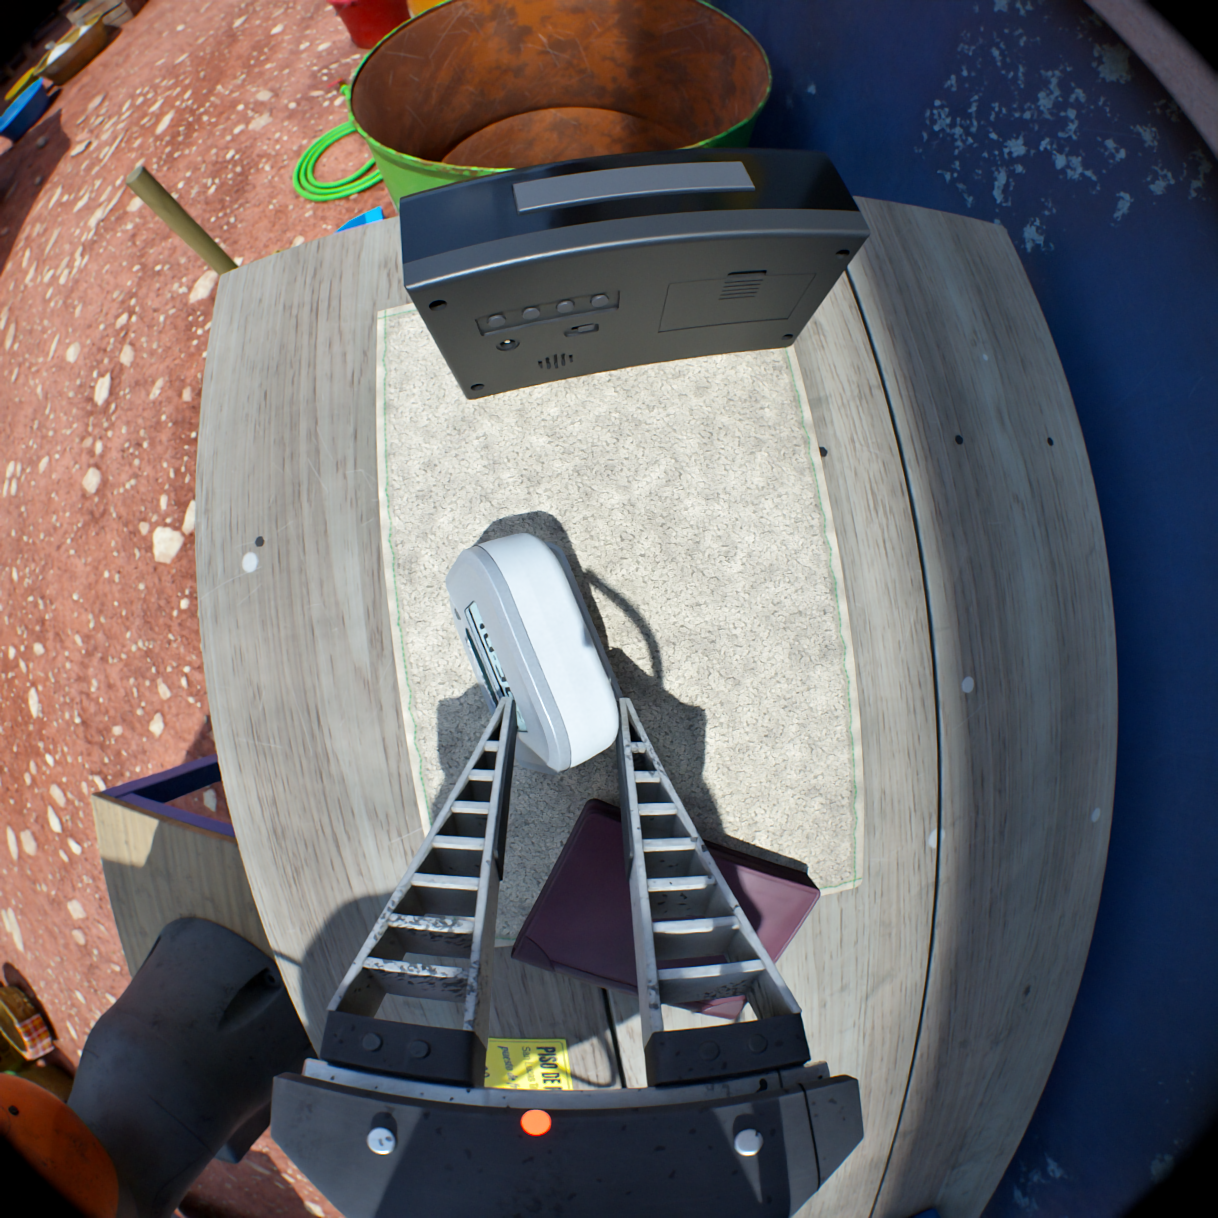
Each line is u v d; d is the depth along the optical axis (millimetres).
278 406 247
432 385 245
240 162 1046
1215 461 170
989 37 190
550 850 236
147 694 974
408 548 241
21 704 953
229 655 240
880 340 257
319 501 245
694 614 243
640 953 116
